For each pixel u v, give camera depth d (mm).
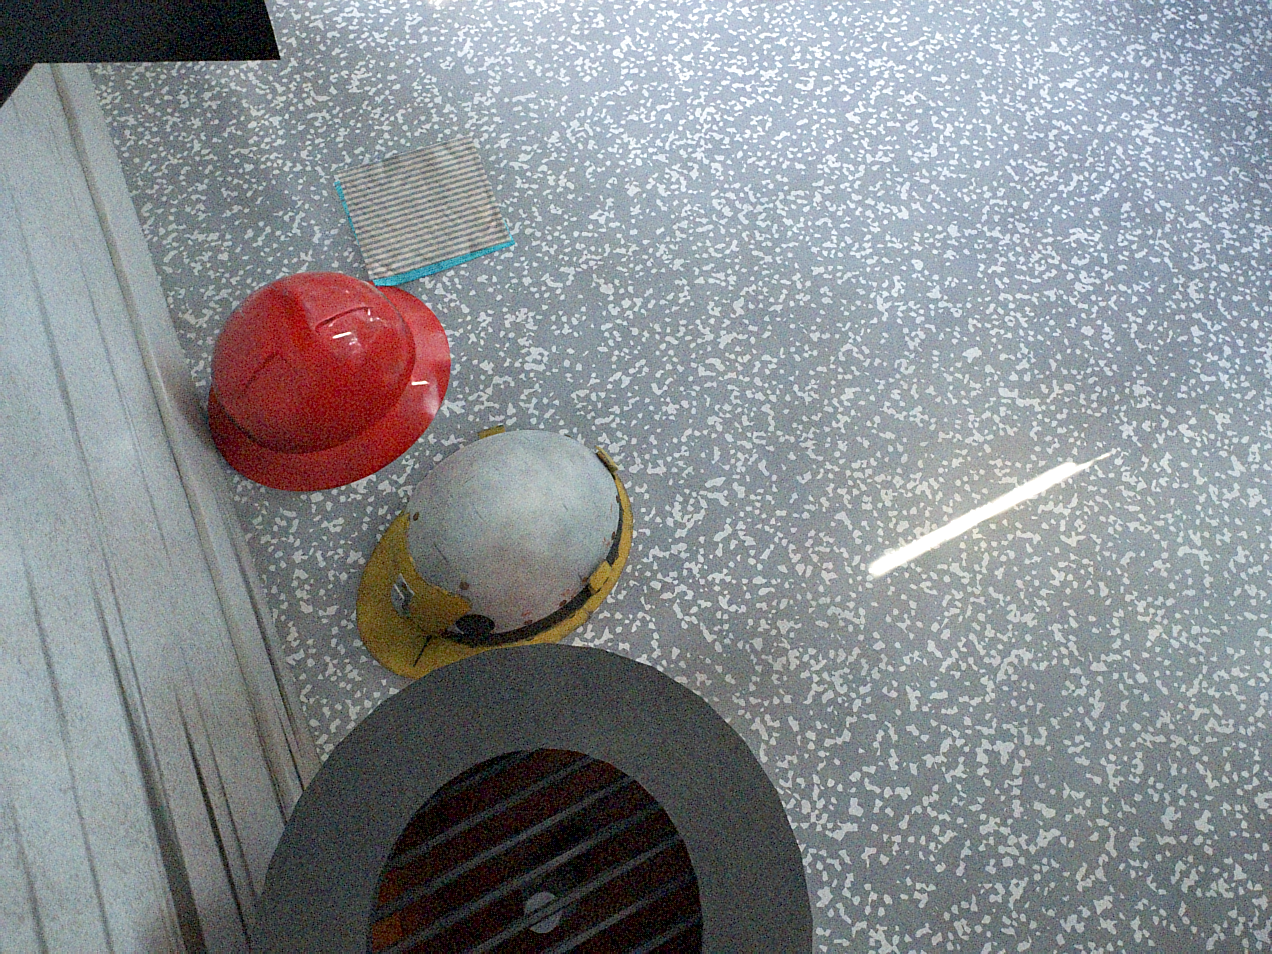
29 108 845
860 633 852
